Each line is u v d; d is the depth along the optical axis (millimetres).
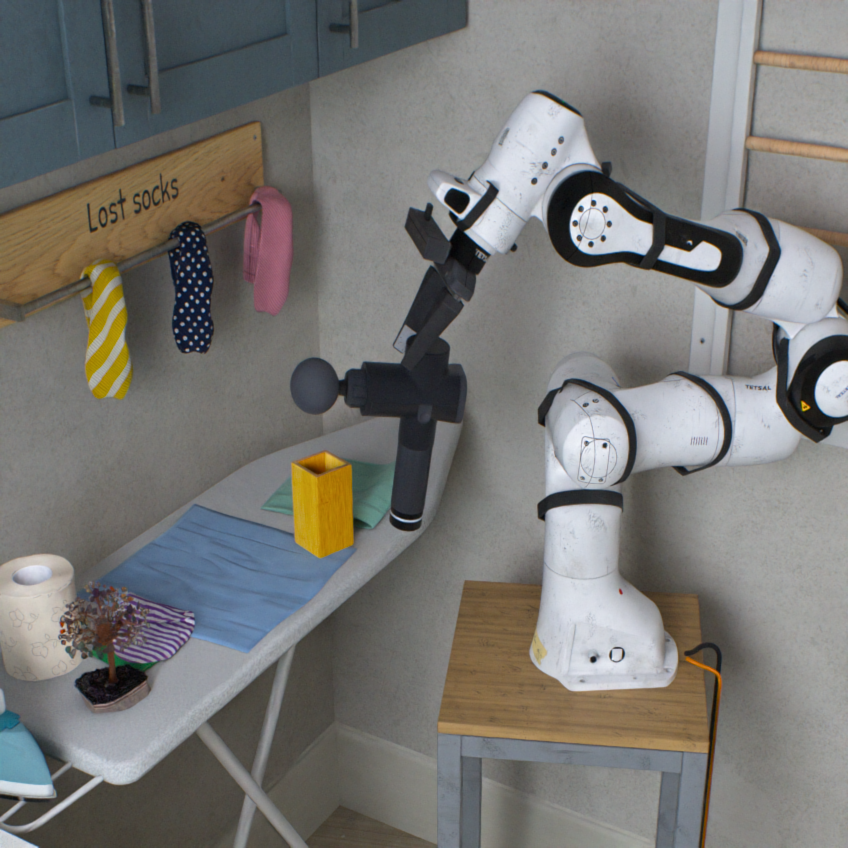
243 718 2744
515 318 2437
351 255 2564
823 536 2296
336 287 2610
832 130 2040
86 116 1574
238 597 1985
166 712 1758
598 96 2203
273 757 2875
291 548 2100
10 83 1480
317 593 1994
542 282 2382
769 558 2362
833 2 1972
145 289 2216
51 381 2081
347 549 2096
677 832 2006
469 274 1807
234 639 1893
